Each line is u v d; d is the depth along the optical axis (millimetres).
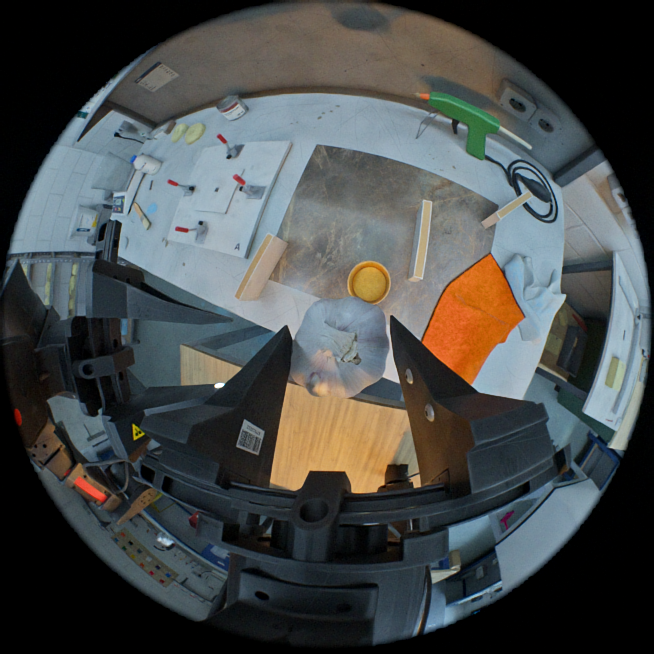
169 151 498
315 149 398
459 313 366
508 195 314
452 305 369
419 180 362
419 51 135
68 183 490
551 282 300
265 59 239
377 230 395
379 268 387
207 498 55
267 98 401
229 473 60
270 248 385
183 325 1634
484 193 331
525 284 321
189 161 477
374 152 373
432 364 74
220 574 969
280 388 104
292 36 147
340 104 367
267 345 103
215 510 52
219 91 377
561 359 814
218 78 299
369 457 474
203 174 451
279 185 426
